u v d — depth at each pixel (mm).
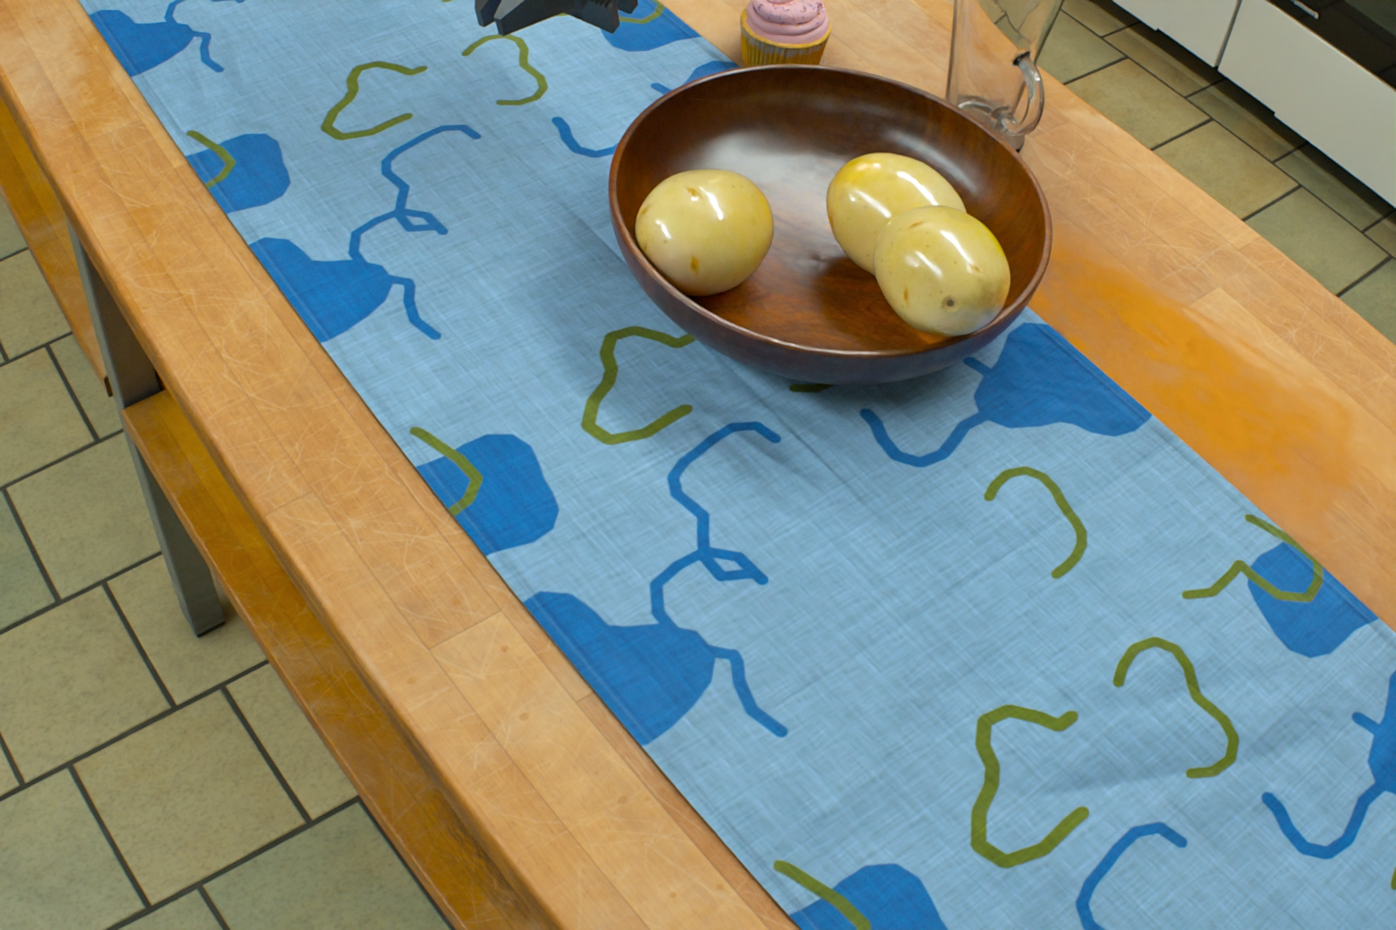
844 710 688
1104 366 866
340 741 1122
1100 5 2764
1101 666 720
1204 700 712
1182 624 743
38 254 1437
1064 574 757
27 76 938
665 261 794
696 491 766
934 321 755
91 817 1440
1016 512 781
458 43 1004
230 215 864
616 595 717
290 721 1564
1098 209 966
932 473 793
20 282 1953
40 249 1442
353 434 766
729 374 824
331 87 957
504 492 751
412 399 784
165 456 1287
